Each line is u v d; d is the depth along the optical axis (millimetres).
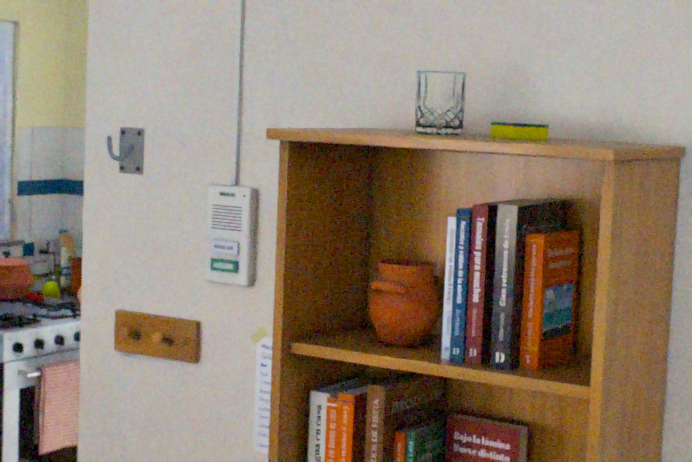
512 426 2320
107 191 2849
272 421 2335
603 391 2041
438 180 2450
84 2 6002
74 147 6076
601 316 2029
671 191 2212
